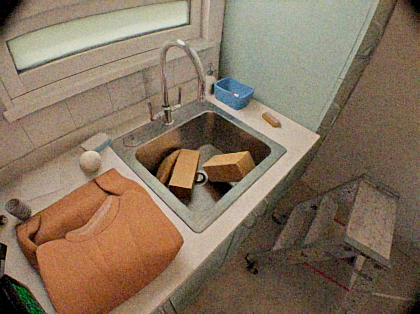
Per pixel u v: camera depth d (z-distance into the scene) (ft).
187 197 2.892
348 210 5.696
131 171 2.367
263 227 5.276
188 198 2.906
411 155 3.956
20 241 1.558
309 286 4.405
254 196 2.288
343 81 2.588
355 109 4.350
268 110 3.392
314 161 5.752
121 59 2.553
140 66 2.546
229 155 2.912
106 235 1.595
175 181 2.769
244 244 4.951
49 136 2.238
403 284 4.432
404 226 4.743
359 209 2.923
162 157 3.039
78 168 2.325
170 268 1.739
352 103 4.333
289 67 2.895
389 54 3.416
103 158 2.454
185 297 2.975
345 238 2.550
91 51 2.240
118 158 2.474
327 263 4.768
